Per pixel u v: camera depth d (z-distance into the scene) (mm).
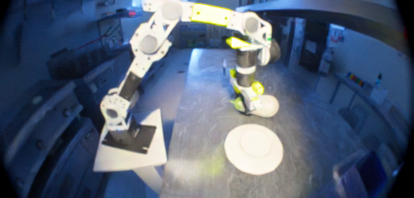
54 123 437
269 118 425
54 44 820
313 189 183
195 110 479
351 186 82
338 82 807
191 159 308
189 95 567
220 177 262
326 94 1522
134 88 295
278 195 201
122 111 326
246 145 272
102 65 987
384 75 411
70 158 492
